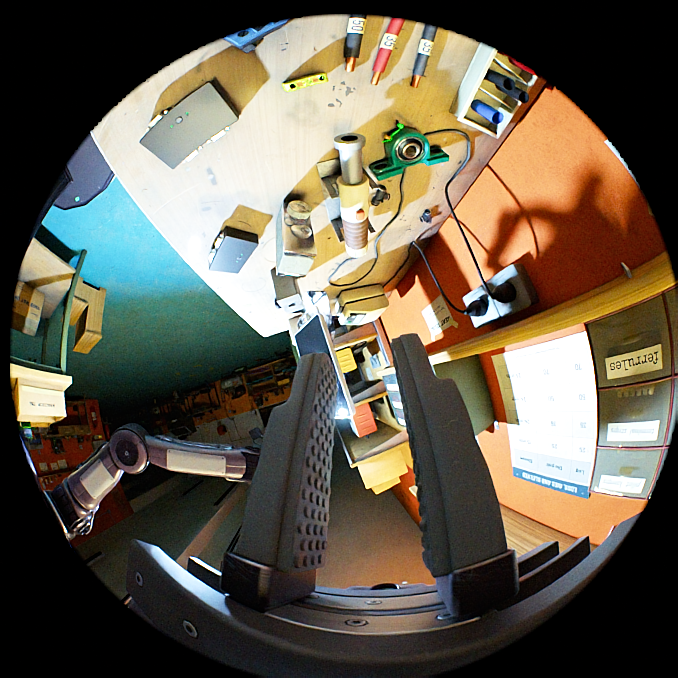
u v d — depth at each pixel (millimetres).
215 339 2635
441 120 127
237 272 335
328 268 493
